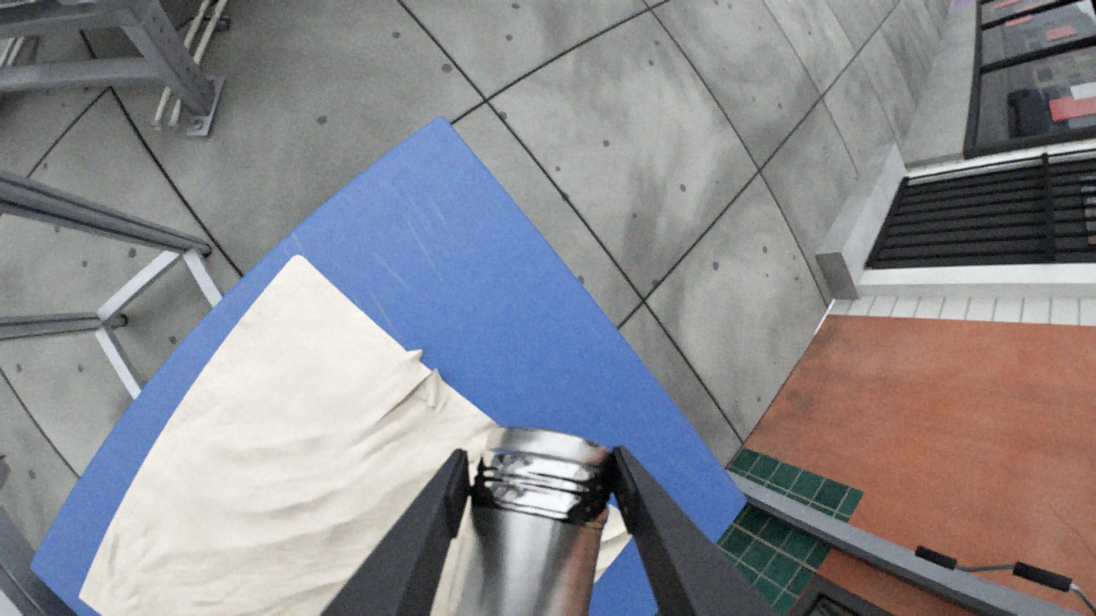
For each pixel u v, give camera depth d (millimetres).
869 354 1536
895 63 2478
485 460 132
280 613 178
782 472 1442
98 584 127
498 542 112
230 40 860
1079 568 416
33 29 310
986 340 1103
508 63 1215
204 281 795
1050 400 761
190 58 663
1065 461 617
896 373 1360
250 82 905
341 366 195
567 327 246
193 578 157
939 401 1125
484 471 131
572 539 115
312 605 186
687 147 1511
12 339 378
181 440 160
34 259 637
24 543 122
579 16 1308
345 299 195
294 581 183
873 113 2212
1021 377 898
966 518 787
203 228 892
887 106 2329
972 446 917
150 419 153
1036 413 783
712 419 1609
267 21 900
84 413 729
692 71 1521
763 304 1708
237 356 173
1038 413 777
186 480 160
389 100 1077
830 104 1962
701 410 1581
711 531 305
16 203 245
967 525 771
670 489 284
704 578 73
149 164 800
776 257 1738
